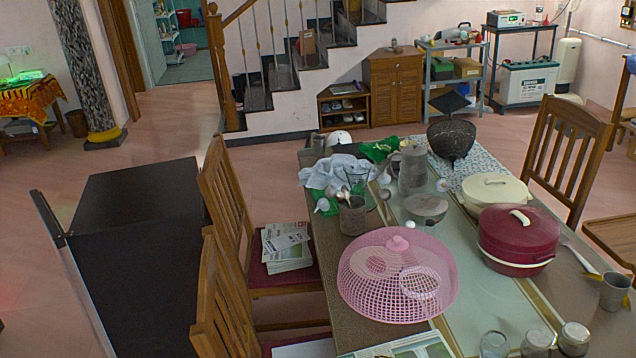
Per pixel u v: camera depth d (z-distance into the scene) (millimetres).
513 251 1294
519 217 1350
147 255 1704
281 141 4298
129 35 5774
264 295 1918
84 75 4144
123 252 1670
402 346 1162
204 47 8241
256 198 3392
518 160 3642
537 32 4756
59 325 2354
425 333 1194
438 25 5040
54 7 3844
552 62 4405
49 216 1722
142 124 4994
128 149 4395
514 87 4419
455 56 5238
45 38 4538
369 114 4416
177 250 1732
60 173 4018
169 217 1660
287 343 1594
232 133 4202
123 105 4961
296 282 1880
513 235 1308
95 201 1801
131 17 5751
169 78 6650
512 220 1362
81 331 2308
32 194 1893
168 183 1896
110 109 4447
